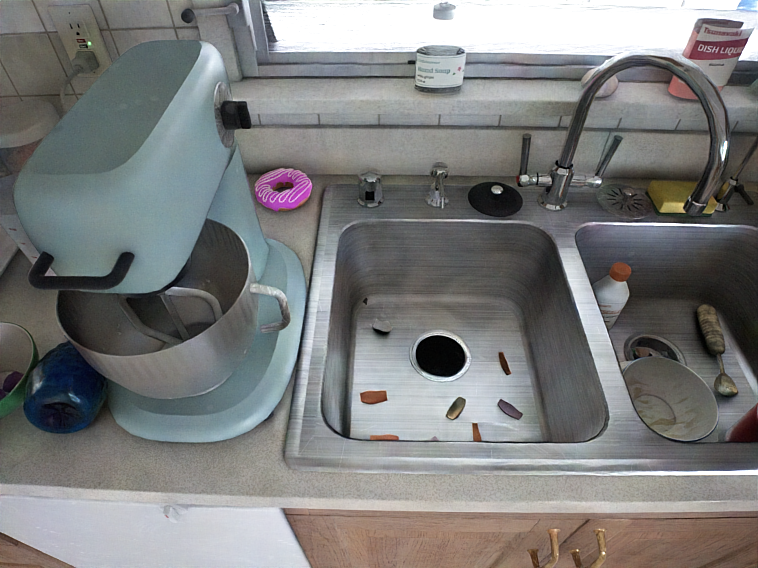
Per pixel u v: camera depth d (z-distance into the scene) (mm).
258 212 864
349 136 873
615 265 810
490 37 850
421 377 854
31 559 1048
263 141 885
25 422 596
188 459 565
